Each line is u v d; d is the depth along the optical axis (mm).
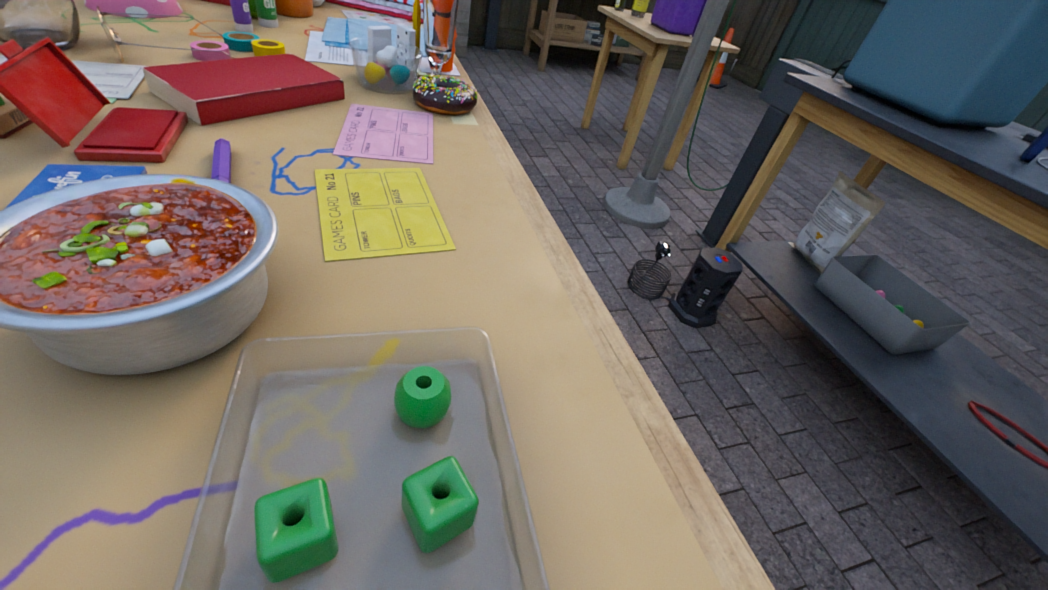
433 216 419
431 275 357
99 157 392
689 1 1912
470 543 215
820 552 962
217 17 760
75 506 199
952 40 965
